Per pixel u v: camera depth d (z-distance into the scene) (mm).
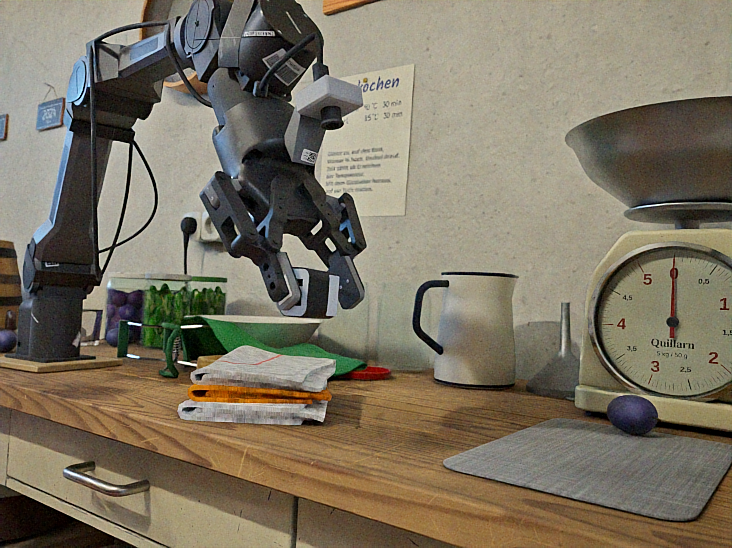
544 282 970
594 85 941
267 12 467
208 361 796
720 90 841
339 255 484
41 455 753
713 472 448
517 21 1022
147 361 965
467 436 535
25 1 2080
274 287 431
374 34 1198
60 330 856
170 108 1575
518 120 1011
